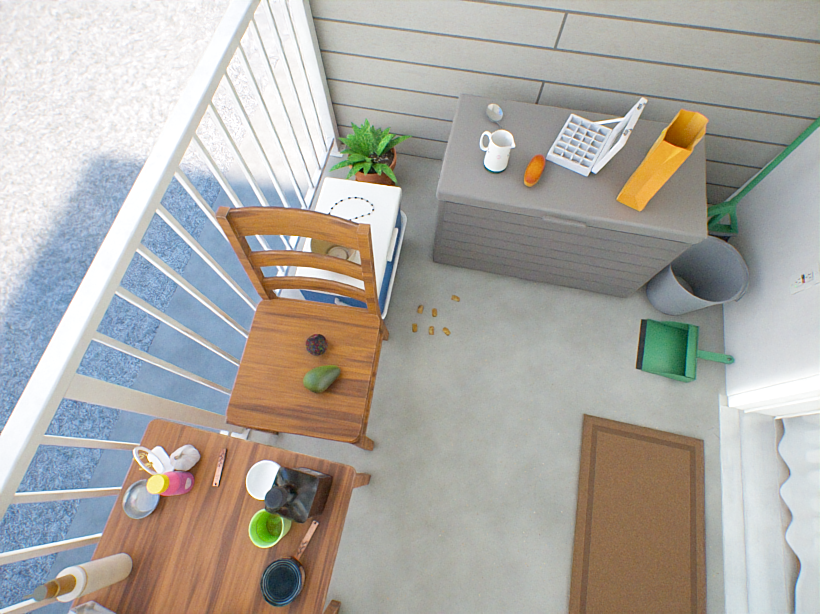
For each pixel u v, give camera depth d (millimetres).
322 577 894
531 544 1519
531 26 1424
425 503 1577
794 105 1472
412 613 1457
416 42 1570
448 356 1771
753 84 1437
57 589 766
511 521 1547
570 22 1384
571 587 1460
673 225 1345
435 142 2020
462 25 1473
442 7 1432
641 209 1363
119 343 967
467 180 1429
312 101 1754
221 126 1182
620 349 1759
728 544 1499
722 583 1461
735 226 1727
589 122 1465
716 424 1644
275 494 703
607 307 1826
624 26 1359
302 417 1268
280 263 1235
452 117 1857
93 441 949
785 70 1373
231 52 1126
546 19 1393
